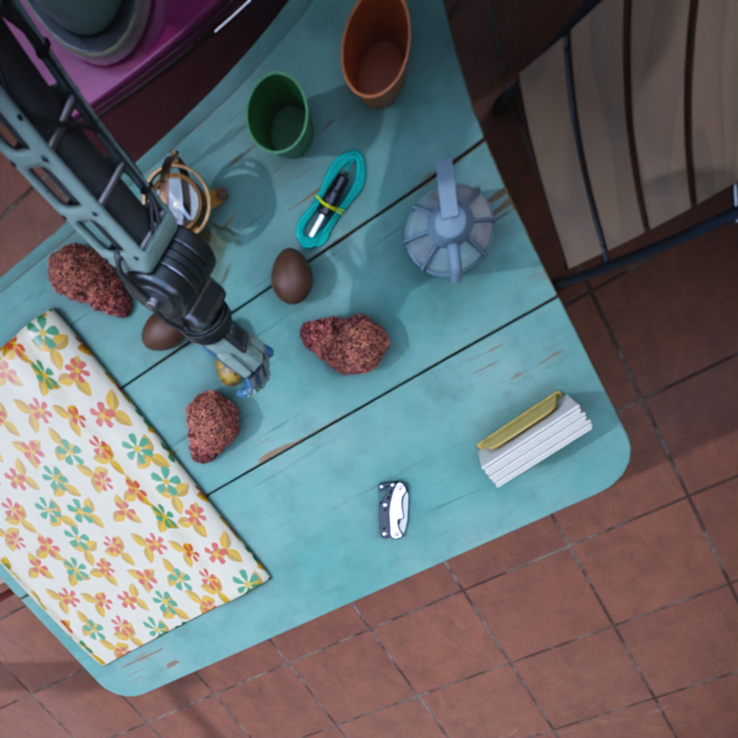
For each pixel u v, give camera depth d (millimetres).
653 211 1168
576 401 1075
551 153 1152
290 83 873
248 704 2406
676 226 1532
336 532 1251
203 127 980
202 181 935
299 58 929
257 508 1253
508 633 2095
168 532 1300
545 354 1049
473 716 2269
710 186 1146
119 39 1021
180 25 1033
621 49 1098
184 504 1246
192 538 1279
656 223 1175
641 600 1972
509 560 1978
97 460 1255
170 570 1346
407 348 1078
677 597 1949
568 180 1165
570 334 1030
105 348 1157
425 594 2076
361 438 1159
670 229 1535
